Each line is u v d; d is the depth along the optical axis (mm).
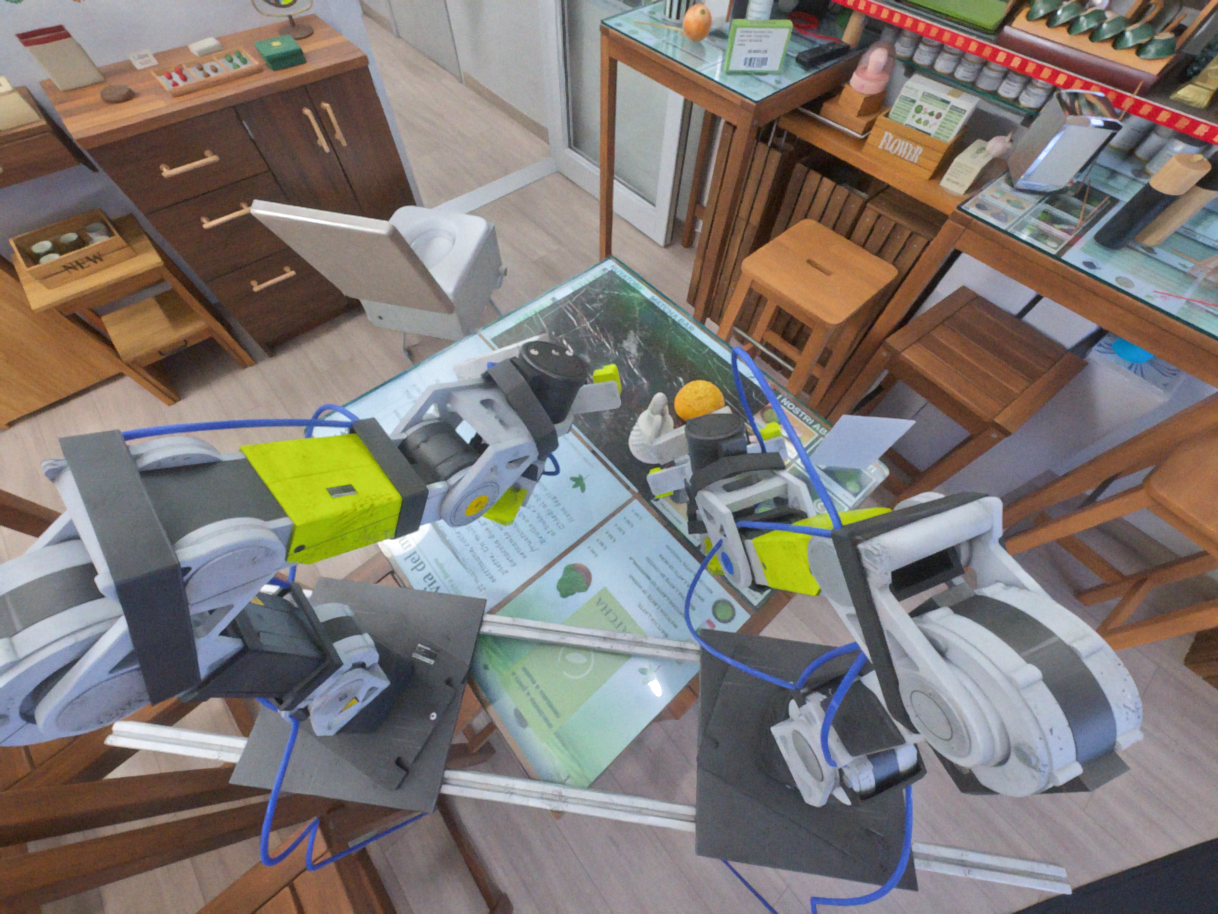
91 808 642
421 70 3484
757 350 2026
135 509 208
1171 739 1465
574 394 386
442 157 2940
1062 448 1463
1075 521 1226
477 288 1879
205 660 270
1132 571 1723
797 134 1464
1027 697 199
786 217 1687
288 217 1288
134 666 222
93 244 1562
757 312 2041
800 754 397
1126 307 914
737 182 1424
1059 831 1346
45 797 603
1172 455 1096
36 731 220
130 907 1232
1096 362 1281
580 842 1310
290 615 365
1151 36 953
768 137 1840
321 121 1669
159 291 2007
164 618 213
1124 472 1338
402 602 567
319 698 381
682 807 479
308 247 1421
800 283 1359
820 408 1659
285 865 714
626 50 1454
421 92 3327
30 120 1350
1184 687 1538
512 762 1397
